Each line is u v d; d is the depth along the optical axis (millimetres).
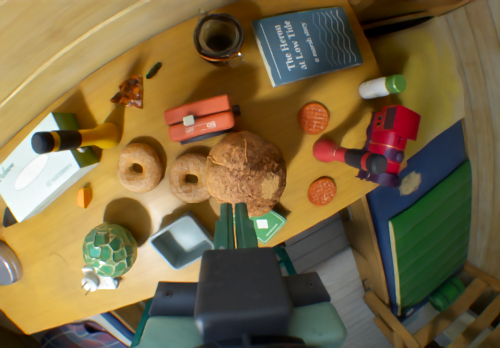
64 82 252
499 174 815
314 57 331
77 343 664
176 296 75
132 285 355
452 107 676
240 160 239
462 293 1051
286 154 369
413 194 888
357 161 250
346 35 334
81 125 289
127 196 327
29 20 117
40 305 313
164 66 304
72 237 314
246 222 158
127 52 286
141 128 314
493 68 646
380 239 919
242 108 342
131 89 296
